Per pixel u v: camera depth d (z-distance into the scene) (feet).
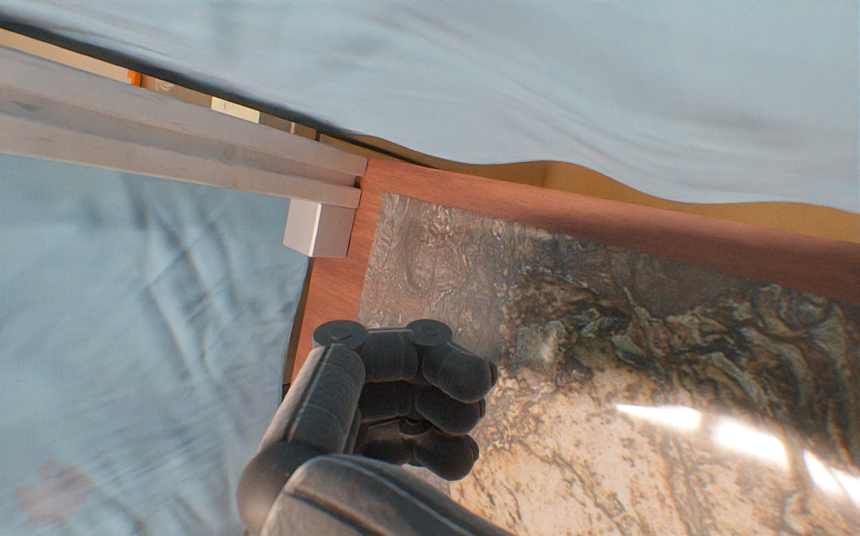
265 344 1.136
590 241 0.679
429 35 0.274
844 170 0.338
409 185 0.923
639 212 0.637
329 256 1.001
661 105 0.227
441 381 0.386
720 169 0.361
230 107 1.781
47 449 0.792
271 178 0.815
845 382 0.495
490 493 0.784
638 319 0.634
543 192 0.732
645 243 0.632
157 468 0.957
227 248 0.942
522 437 0.746
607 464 0.658
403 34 0.293
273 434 0.284
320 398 0.313
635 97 0.224
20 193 0.651
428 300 0.882
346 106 0.513
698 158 0.331
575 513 0.687
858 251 0.492
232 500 1.172
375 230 0.983
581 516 0.681
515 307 0.759
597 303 0.671
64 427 0.809
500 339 0.777
